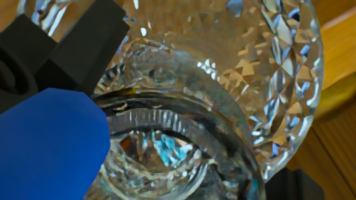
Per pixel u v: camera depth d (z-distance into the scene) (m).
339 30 0.590
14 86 0.111
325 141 1.424
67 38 0.121
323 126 1.431
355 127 1.439
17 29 0.133
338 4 0.456
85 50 0.122
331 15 0.453
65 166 0.054
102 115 0.072
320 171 1.409
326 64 0.720
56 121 0.060
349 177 1.415
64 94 0.070
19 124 0.056
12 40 0.129
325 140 1.425
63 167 0.054
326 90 0.900
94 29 0.131
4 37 0.128
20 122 0.056
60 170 0.053
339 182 1.410
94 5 0.138
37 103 0.064
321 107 0.907
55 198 0.051
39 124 0.057
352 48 0.722
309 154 1.414
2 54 0.111
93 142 0.065
